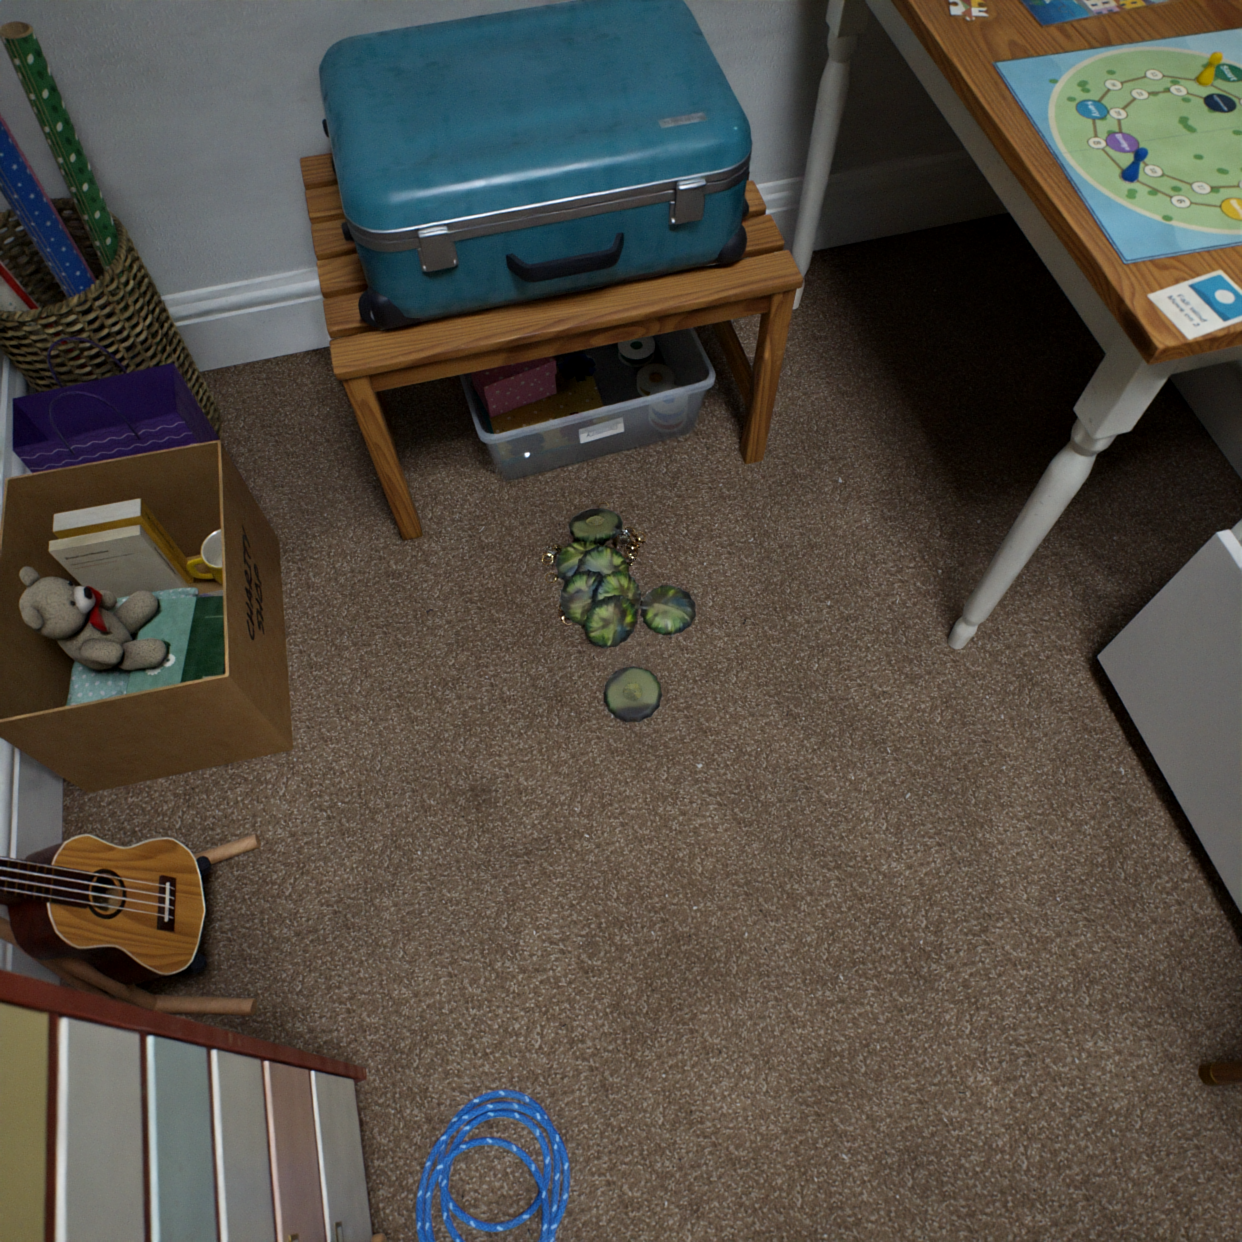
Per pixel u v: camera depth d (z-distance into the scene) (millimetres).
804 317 1906
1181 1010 1290
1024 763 1458
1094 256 956
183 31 1357
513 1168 1209
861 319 1902
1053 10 1151
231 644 1279
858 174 1869
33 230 1264
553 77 1245
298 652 1560
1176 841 1399
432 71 1253
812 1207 1186
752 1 1532
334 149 1209
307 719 1504
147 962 1155
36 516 1460
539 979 1316
